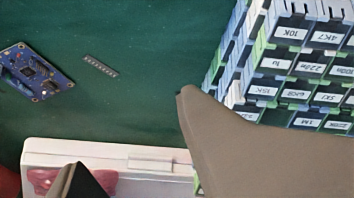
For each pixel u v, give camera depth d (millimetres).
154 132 618
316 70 437
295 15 411
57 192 78
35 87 553
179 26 495
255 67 439
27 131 616
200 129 66
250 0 446
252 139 55
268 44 417
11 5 476
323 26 420
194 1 473
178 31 500
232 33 476
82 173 87
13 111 588
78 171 86
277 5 400
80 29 497
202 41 509
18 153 649
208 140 61
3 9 479
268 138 53
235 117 63
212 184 53
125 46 514
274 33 420
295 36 409
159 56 524
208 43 511
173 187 639
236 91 473
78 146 622
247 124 59
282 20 415
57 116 595
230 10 481
